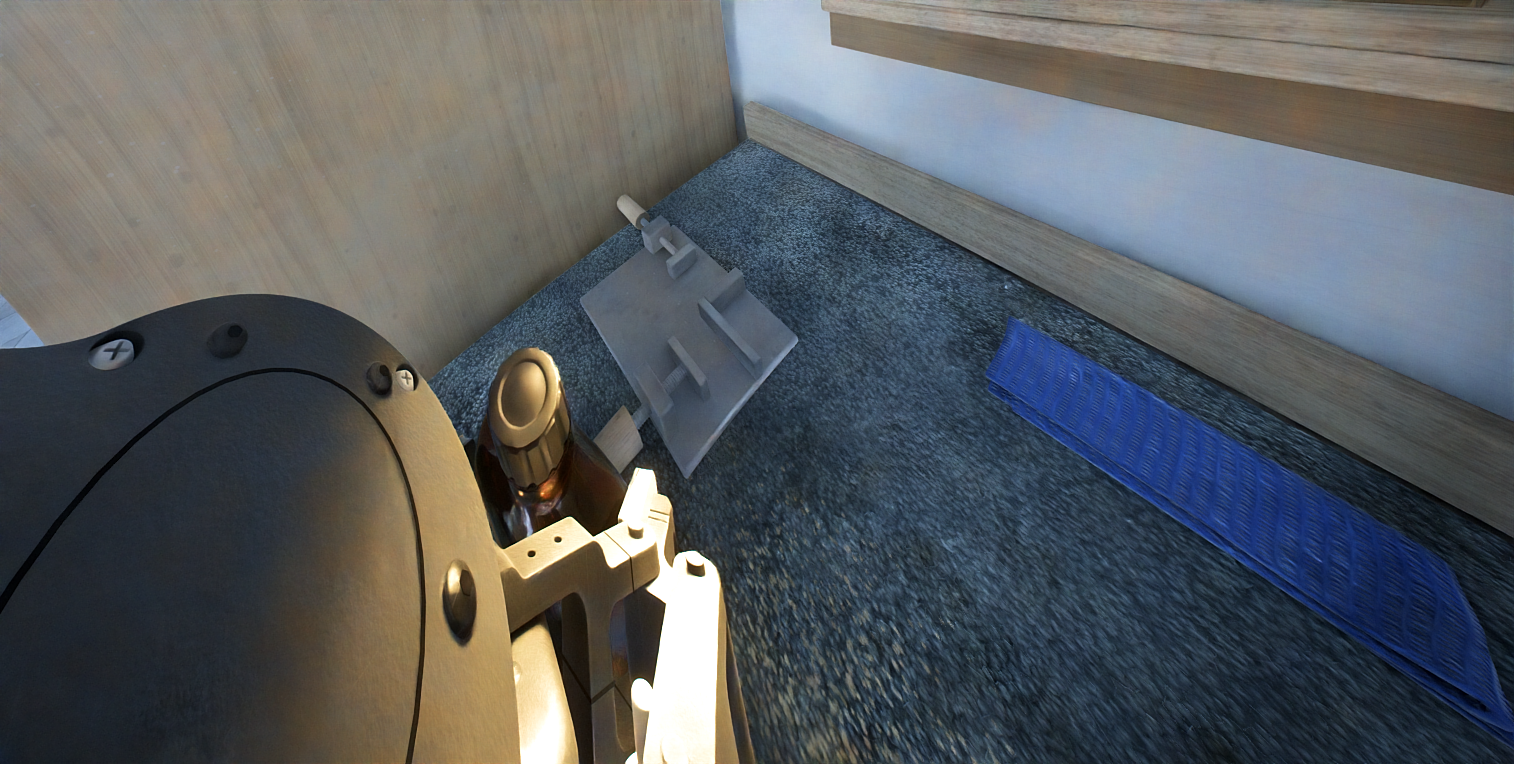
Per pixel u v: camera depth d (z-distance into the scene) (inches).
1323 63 8.37
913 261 15.49
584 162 19.15
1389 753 9.47
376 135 14.46
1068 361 12.64
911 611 10.17
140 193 11.86
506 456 6.55
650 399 12.42
